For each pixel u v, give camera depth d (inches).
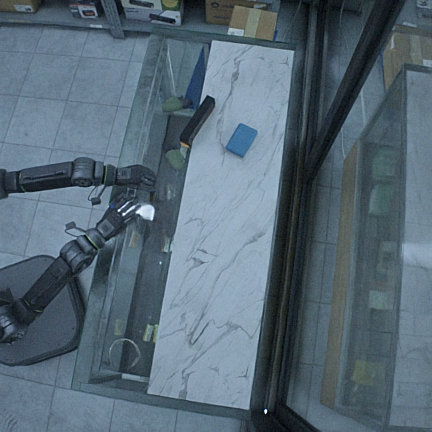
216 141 56.51
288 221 91.68
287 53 60.20
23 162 96.20
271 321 87.01
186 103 56.92
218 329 50.22
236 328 50.25
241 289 51.46
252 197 54.49
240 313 50.71
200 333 50.09
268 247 52.81
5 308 48.69
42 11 102.07
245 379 48.70
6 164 96.09
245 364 49.15
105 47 104.36
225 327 50.28
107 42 104.76
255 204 54.25
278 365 80.20
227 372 48.91
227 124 57.17
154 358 49.31
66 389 83.22
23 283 79.11
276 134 56.79
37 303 48.36
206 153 56.06
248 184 54.95
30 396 82.71
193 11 101.55
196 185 54.91
